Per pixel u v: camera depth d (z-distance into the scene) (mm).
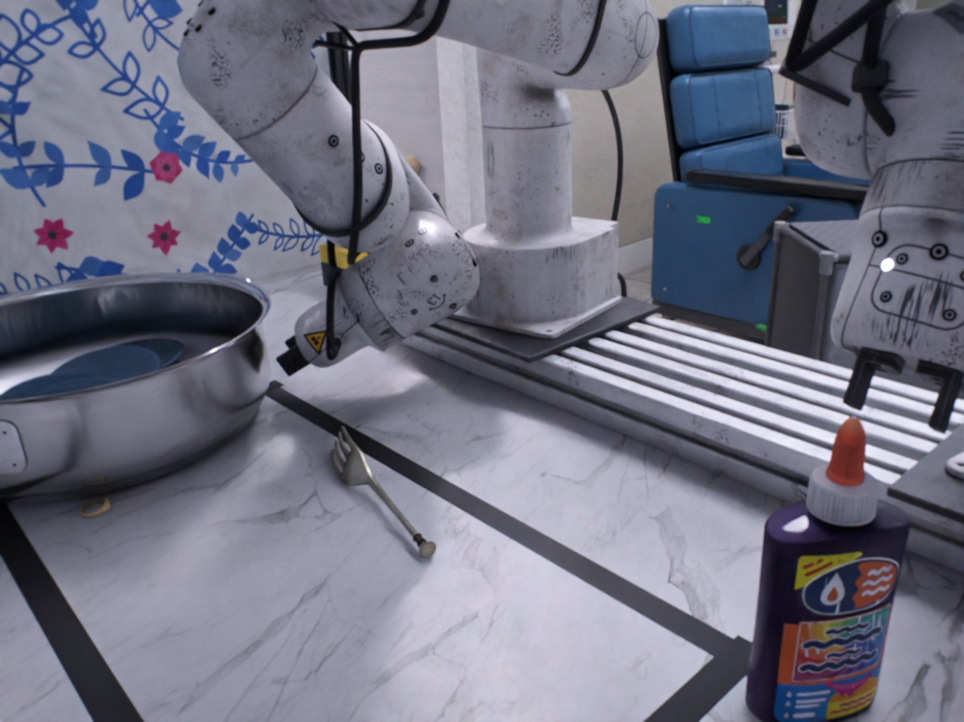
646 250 3937
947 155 314
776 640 345
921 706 371
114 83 875
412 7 472
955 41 321
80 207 885
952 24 324
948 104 319
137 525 539
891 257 334
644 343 701
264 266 1054
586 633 426
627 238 3826
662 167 3879
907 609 432
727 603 444
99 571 492
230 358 607
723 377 627
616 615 438
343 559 495
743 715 371
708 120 2758
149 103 905
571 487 563
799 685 352
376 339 668
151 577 485
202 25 501
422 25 487
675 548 492
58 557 508
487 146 704
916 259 326
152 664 416
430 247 644
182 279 772
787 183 2430
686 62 2688
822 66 351
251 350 636
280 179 567
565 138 697
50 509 561
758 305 2635
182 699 393
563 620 436
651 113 3711
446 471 590
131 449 557
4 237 843
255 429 666
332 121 549
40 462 536
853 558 326
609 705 380
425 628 435
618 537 506
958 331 315
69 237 886
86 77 855
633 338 713
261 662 415
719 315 2759
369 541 512
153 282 776
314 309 680
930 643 408
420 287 648
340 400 713
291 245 1072
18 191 840
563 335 710
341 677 403
